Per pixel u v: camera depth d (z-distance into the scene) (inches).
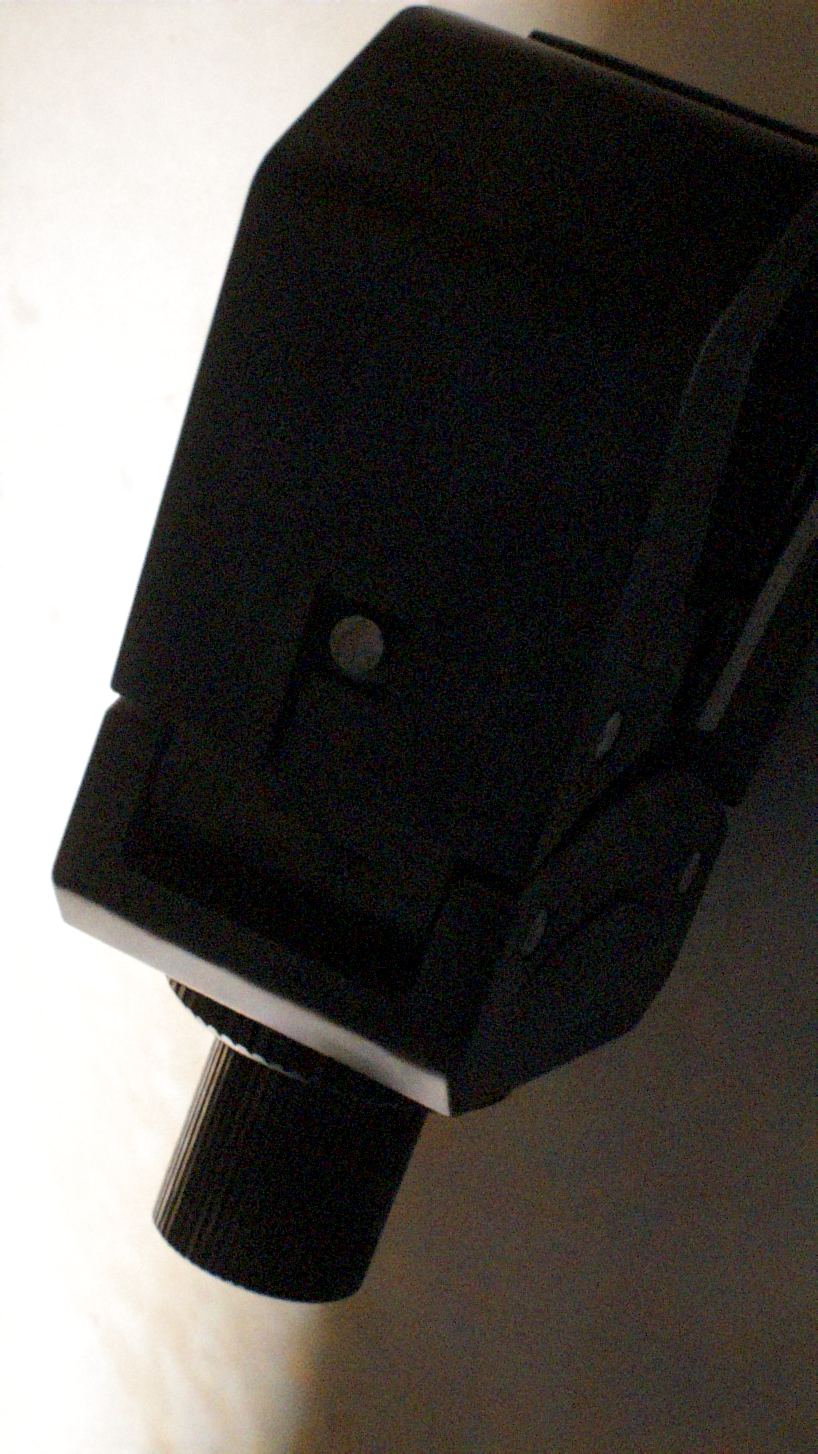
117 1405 11.78
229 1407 11.61
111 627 11.55
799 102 10.49
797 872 10.69
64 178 11.49
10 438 11.65
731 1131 10.84
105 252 11.46
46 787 11.69
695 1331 10.93
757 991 10.77
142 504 11.47
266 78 11.18
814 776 10.64
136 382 11.45
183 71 11.29
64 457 11.57
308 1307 11.46
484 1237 11.19
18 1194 11.86
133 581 11.51
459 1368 11.26
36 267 11.56
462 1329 11.25
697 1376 10.94
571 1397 11.12
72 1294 11.81
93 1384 11.81
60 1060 11.76
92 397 11.51
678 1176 10.92
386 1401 11.38
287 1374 11.51
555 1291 11.11
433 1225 11.26
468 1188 11.20
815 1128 10.73
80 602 11.59
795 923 10.70
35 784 11.71
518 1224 11.14
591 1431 11.10
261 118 11.20
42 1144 11.81
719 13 10.57
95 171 11.45
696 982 10.84
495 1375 11.21
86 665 11.60
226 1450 11.62
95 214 11.46
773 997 10.75
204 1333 11.62
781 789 10.69
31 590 11.66
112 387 11.48
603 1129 11.00
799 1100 10.74
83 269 11.49
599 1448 11.09
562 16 10.77
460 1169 11.21
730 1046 10.82
